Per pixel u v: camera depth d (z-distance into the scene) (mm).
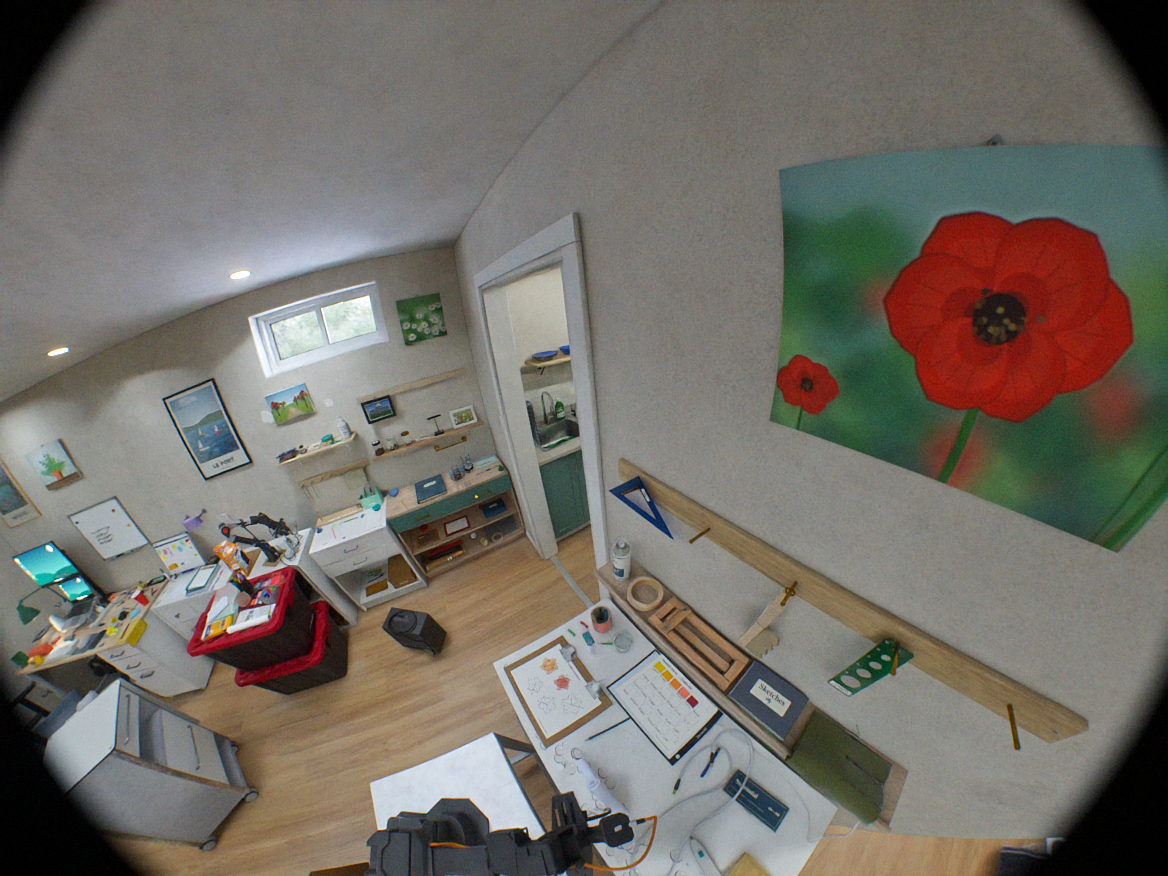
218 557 960
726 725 506
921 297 137
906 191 113
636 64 260
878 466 217
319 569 1303
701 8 148
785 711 301
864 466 232
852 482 247
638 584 688
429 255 1547
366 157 442
